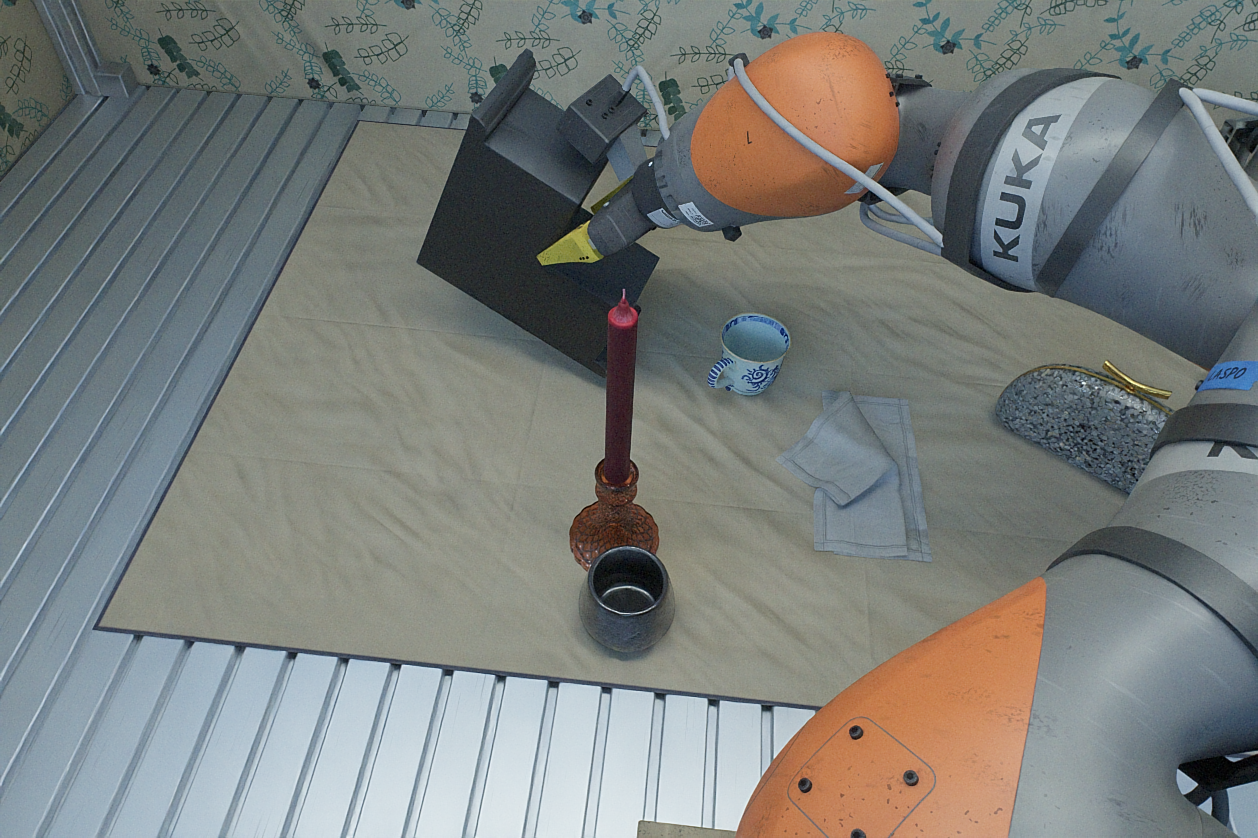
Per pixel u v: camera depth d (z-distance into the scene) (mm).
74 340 1066
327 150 1318
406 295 1131
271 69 1368
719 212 757
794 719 807
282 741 780
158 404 1014
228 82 1391
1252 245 543
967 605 884
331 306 1115
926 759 335
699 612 869
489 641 843
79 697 799
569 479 963
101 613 848
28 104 1293
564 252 867
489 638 845
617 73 1317
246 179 1269
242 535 906
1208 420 418
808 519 941
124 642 832
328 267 1159
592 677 825
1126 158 533
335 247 1184
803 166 667
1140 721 334
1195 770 434
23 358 1046
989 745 332
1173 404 1059
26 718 785
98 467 954
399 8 1278
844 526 931
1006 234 581
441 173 1291
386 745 781
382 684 815
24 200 1224
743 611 872
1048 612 370
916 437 1015
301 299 1121
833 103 643
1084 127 546
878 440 991
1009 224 576
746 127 685
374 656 830
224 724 788
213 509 924
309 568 885
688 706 812
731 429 1013
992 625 376
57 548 891
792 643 852
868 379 1068
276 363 1053
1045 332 1127
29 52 1285
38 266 1146
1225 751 393
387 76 1357
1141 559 374
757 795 376
